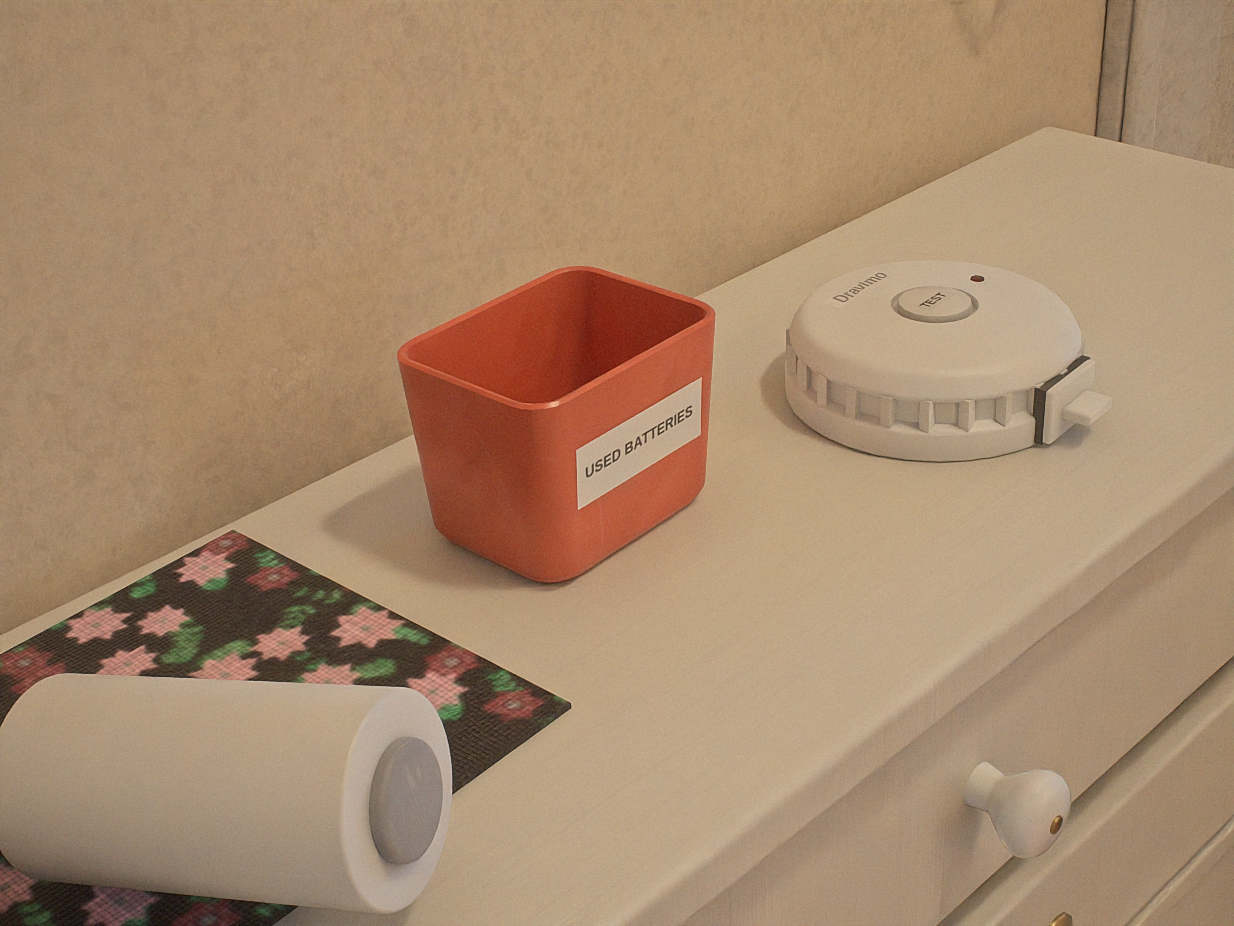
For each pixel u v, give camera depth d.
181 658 0.539
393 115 0.633
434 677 0.524
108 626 0.556
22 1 0.521
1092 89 0.978
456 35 0.642
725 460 0.631
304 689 0.416
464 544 0.581
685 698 0.513
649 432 0.565
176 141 0.573
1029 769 0.612
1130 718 0.663
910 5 0.833
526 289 0.600
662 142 0.740
